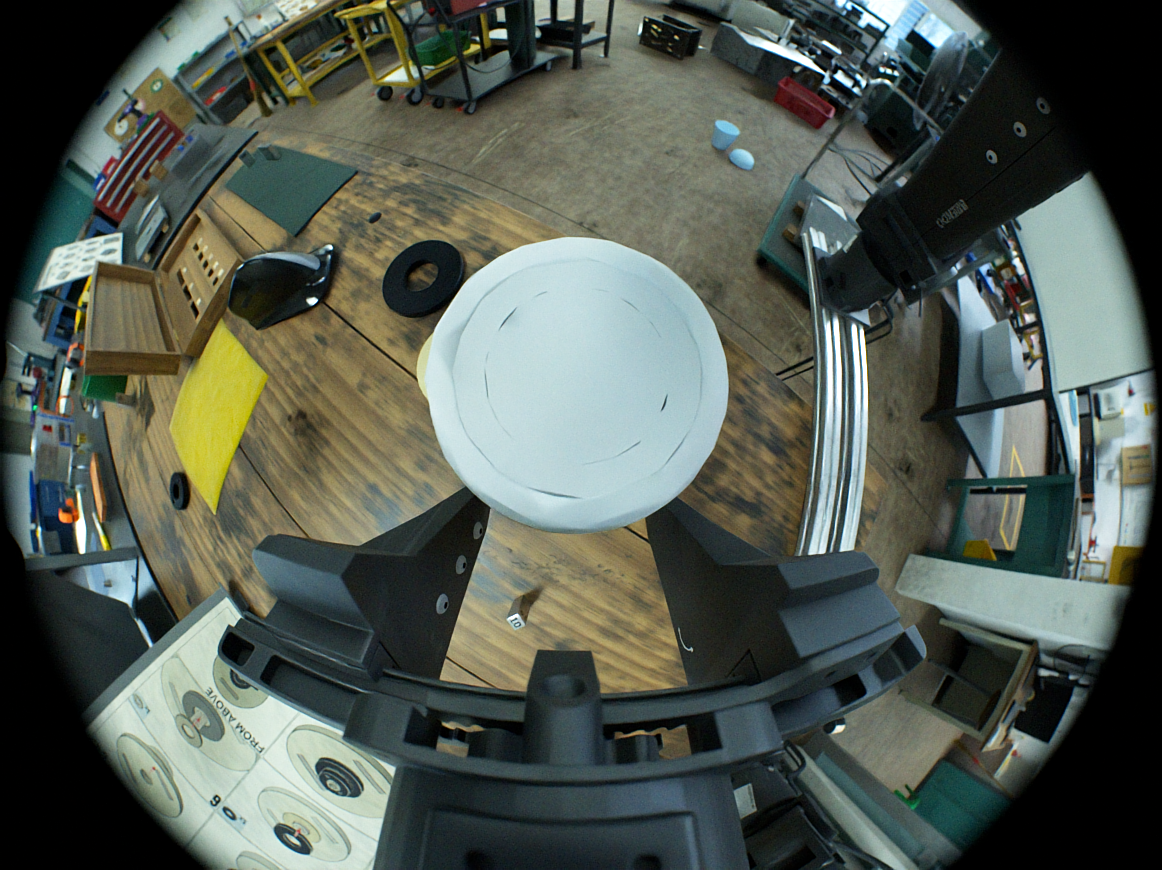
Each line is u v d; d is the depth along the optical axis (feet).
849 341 0.799
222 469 0.698
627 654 0.707
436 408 0.200
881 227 0.470
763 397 0.811
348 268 0.812
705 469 0.779
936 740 2.689
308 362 0.768
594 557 0.740
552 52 4.651
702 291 3.781
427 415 0.766
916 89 2.856
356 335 0.785
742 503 0.771
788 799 0.385
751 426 0.799
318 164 0.867
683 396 0.212
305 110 4.316
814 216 3.118
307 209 0.830
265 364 0.759
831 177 4.424
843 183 4.438
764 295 3.833
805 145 4.539
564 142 4.077
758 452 0.791
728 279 3.831
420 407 0.768
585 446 0.210
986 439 3.037
